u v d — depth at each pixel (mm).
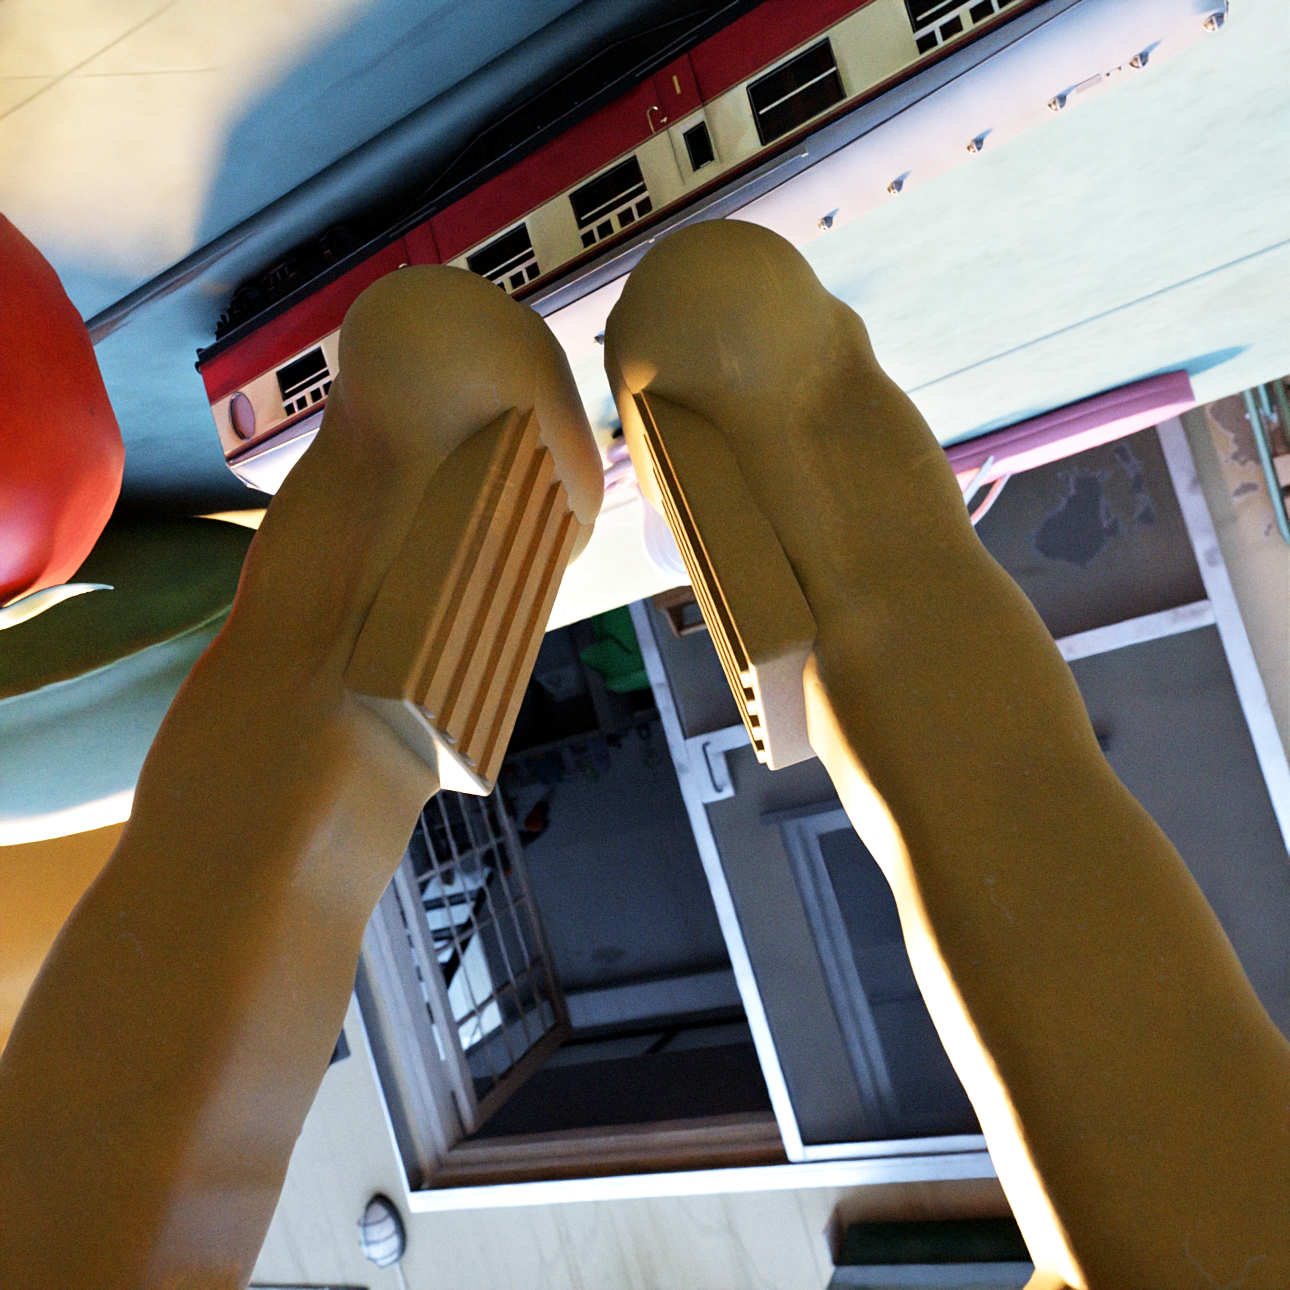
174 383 166
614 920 7533
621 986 7423
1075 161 182
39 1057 71
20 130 101
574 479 102
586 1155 3108
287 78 104
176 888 75
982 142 101
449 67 110
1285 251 287
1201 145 192
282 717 80
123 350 150
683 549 94
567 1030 4152
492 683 91
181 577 200
